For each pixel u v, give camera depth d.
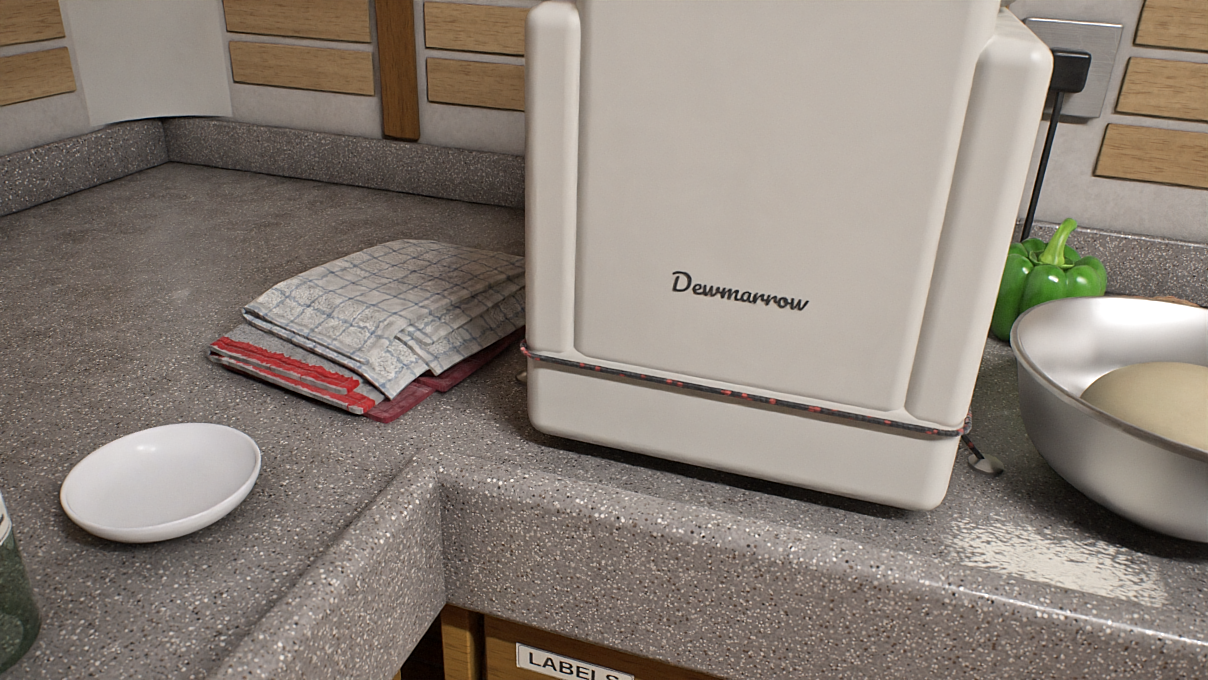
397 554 0.444
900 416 0.459
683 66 0.419
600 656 0.515
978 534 0.489
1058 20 0.746
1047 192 0.815
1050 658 0.403
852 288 0.438
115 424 0.557
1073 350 0.588
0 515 0.363
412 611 0.473
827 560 0.423
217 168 1.091
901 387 0.452
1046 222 0.817
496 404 0.598
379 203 0.985
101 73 0.999
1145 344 0.589
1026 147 0.389
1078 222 0.817
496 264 0.706
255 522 0.476
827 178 0.419
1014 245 0.710
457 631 0.545
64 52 0.947
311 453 0.537
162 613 0.412
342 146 1.019
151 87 1.042
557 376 0.515
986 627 0.407
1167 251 0.790
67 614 0.408
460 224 0.930
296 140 1.036
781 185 0.428
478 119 0.967
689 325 0.475
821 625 0.436
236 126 1.055
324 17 0.970
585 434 0.527
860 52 0.392
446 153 0.981
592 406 0.516
